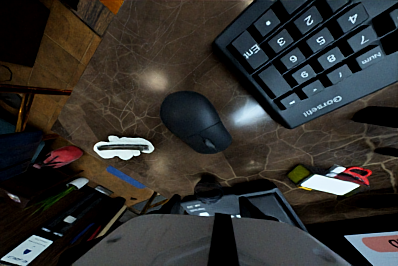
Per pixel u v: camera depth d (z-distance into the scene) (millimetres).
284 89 99
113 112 158
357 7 71
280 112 115
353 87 97
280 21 78
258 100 126
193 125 113
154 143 178
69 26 803
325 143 141
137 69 126
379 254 128
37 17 762
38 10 739
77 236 1429
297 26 78
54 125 186
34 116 1285
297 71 91
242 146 159
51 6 760
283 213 150
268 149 156
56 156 1258
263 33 83
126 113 156
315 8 73
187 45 109
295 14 80
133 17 103
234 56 97
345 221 160
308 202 202
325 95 103
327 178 141
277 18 78
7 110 1291
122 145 170
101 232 1678
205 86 125
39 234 1285
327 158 152
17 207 1347
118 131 175
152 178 225
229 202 197
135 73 128
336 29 78
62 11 765
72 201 1689
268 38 88
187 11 97
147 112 151
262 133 145
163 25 104
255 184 182
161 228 54
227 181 201
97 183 1862
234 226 55
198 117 110
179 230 52
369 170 149
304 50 87
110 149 162
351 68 89
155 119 155
